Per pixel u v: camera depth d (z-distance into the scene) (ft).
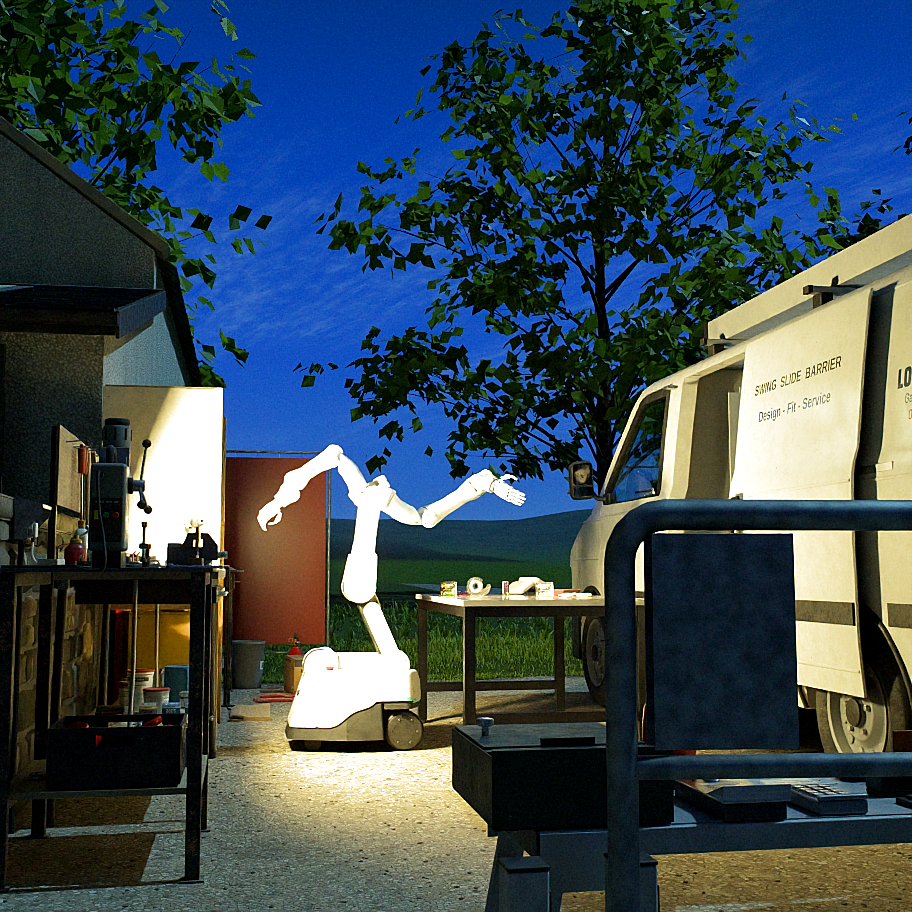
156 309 27.231
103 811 13.625
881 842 5.459
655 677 3.899
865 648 13.726
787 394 15.544
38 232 30.011
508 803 5.167
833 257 16.742
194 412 18.421
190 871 10.508
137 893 10.146
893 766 3.950
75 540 13.390
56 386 19.898
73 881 10.542
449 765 16.835
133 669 13.541
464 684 16.879
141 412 18.272
